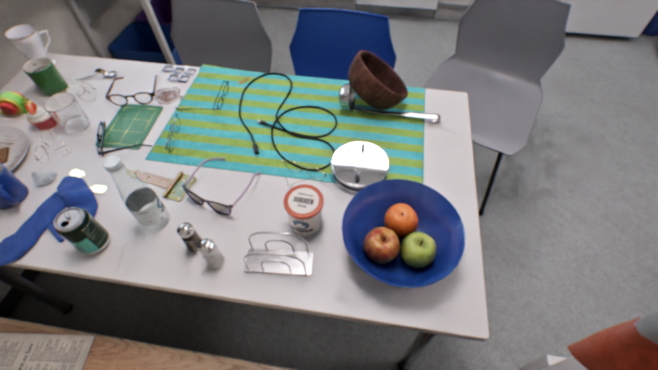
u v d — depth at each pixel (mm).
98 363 948
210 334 1416
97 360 952
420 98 1141
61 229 738
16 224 878
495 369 1335
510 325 1428
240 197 871
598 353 412
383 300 761
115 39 1857
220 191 932
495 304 1478
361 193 828
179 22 1460
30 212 898
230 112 1108
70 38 1595
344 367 1343
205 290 777
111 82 1201
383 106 1032
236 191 932
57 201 906
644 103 2196
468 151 1008
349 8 2836
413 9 2771
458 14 2740
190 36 1506
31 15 1410
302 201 798
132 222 879
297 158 996
